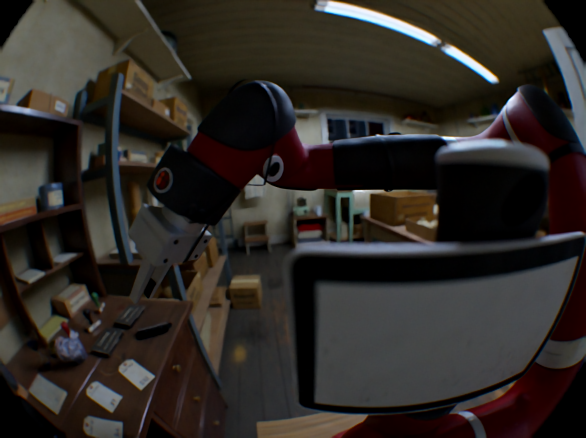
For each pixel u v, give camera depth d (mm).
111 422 118
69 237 488
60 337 200
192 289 1013
